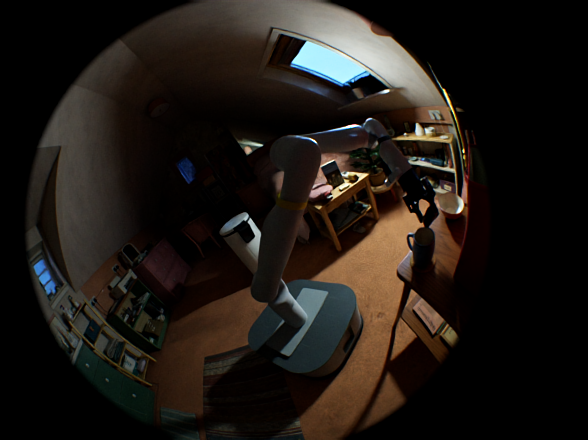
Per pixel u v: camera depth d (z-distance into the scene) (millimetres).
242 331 1113
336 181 1228
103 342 760
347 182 1190
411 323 353
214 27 406
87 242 1136
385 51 255
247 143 3144
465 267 106
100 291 1216
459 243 188
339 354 471
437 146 654
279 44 753
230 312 1382
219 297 1680
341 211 1426
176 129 2971
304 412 336
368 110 1264
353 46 394
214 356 970
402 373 229
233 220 1487
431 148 756
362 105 1222
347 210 1359
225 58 891
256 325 756
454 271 166
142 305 1539
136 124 1553
